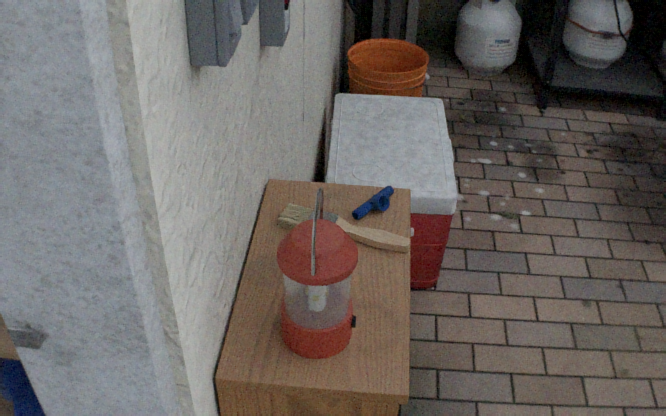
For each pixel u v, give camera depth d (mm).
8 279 588
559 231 2311
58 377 673
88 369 657
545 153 2697
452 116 2906
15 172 511
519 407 1736
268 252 1005
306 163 1818
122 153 522
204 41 620
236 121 875
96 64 456
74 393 687
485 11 3024
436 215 1894
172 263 631
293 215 1050
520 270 2155
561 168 2616
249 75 937
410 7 2814
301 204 1096
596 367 1839
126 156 531
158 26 534
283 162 1360
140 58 501
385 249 1015
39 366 665
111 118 493
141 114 516
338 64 2850
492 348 1898
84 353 642
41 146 493
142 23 497
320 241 771
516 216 2370
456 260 2189
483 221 2348
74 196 520
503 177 2558
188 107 646
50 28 432
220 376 824
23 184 518
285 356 852
